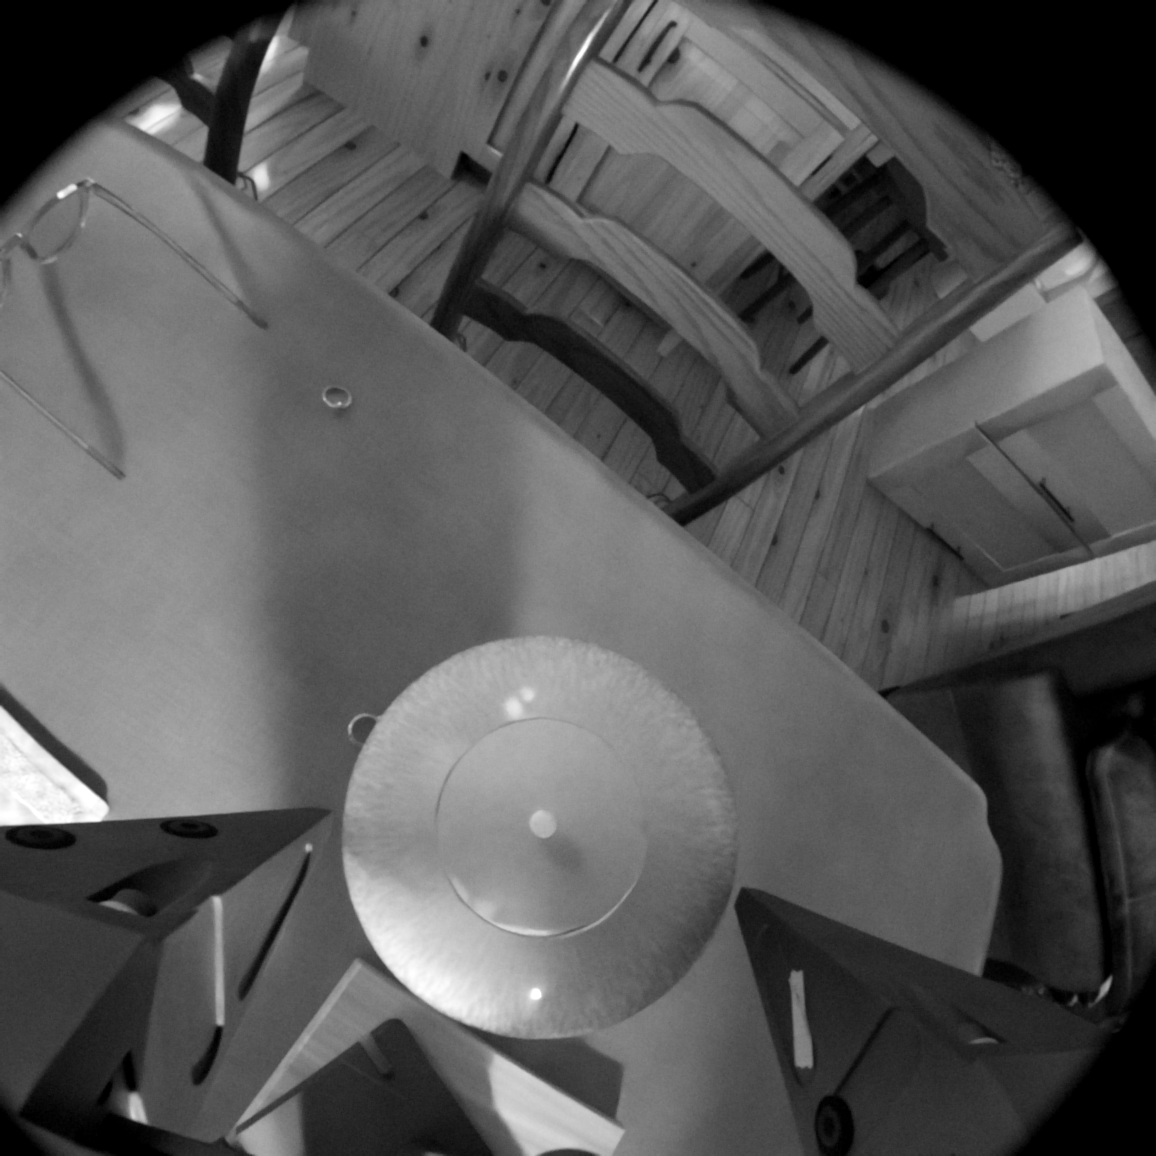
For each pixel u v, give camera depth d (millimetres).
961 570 2068
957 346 2473
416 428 428
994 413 1528
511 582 435
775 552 1660
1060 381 1354
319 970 335
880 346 558
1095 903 1144
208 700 339
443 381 440
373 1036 320
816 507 1776
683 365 1661
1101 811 1108
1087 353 1295
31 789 290
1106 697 1313
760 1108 435
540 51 1093
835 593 1734
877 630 1784
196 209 386
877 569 1844
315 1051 312
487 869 87
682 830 93
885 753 563
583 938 87
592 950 87
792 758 514
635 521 486
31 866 60
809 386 1895
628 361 1575
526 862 86
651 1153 392
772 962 103
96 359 346
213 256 388
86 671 315
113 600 328
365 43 1204
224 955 71
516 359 1425
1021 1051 59
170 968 56
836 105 949
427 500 421
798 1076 86
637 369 1583
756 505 1667
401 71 1245
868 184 1433
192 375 369
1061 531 1771
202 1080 68
